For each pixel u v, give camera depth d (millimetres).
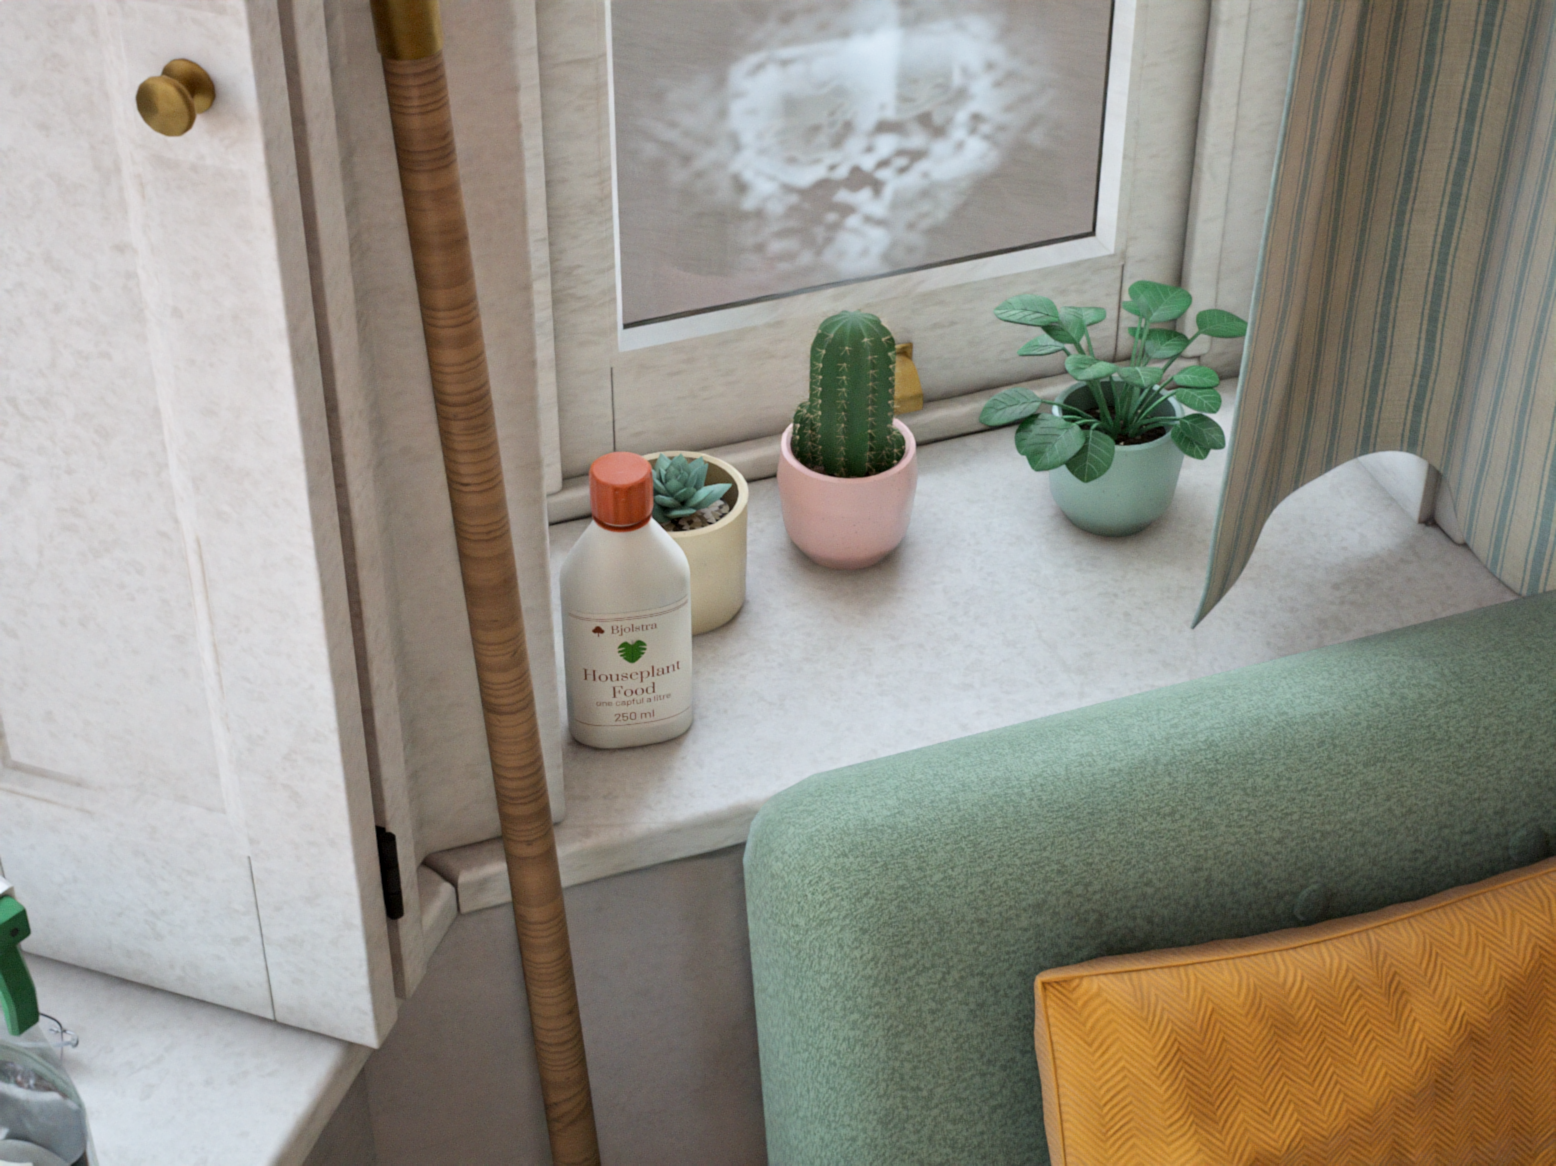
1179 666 1547
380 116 1167
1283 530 1647
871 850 1260
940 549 1632
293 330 1068
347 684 1188
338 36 1136
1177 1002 1252
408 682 1352
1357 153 1468
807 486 1573
